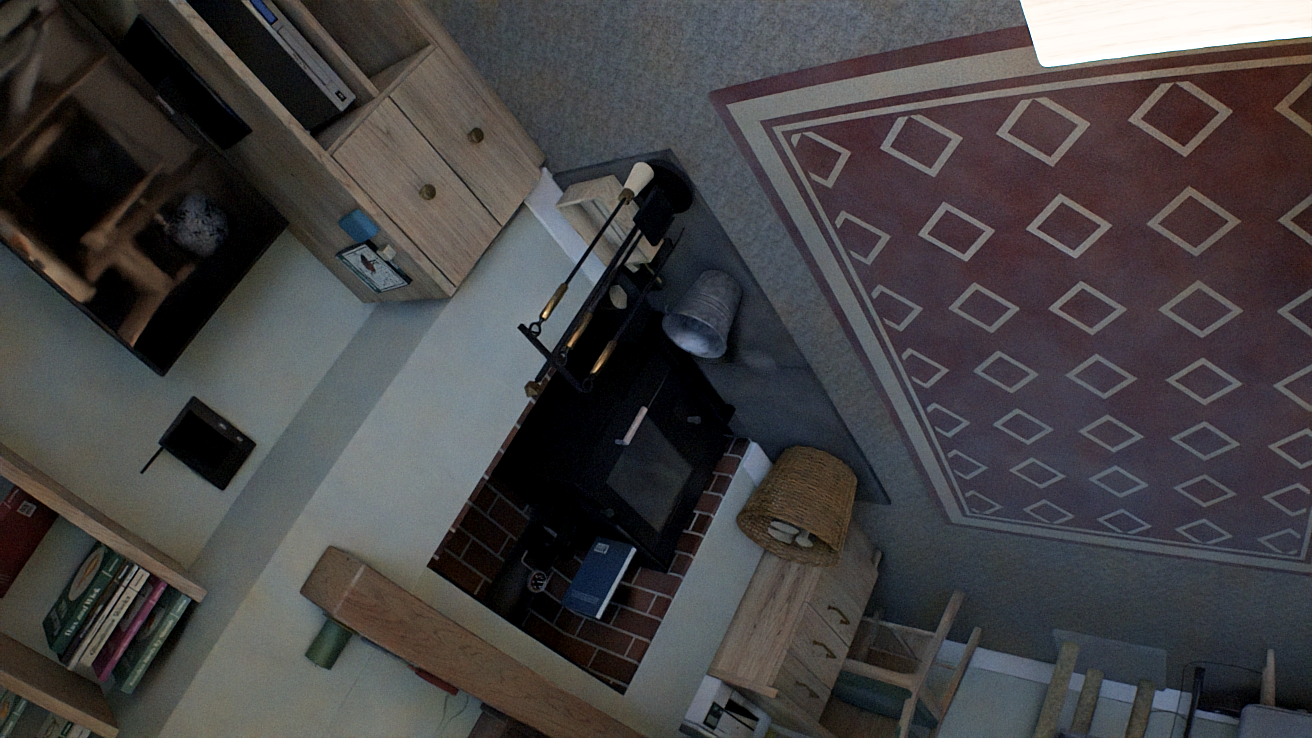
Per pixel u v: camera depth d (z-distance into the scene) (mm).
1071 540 2119
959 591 2826
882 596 3285
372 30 1615
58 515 1343
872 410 2097
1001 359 1647
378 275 1681
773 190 1576
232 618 1381
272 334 1769
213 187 1436
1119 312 1354
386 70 1688
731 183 1629
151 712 1333
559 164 1857
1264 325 1179
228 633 1375
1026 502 2076
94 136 1258
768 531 2450
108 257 1298
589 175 1806
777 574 2599
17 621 1357
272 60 1441
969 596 2836
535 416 2181
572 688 2041
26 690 1179
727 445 2596
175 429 1564
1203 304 1225
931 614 3190
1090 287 1346
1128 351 1420
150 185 1345
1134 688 2746
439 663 1535
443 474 1726
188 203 1402
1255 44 833
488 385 1804
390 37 1609
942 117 1221
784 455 2456
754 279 1860
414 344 1676
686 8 1297
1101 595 2313
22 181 1171
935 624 3272
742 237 1762
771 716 2686
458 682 1571
